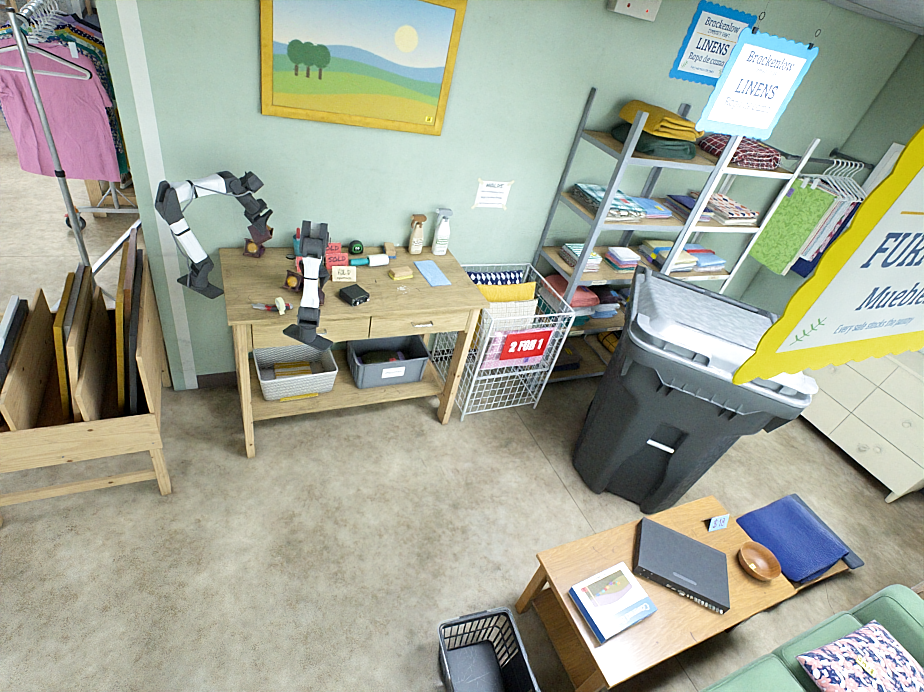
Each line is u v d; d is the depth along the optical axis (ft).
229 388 9.429
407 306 7.537
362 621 6.723
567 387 11.624
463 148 8.237
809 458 11.478
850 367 11.139
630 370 7.561
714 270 11.262
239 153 6.960
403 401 10.142
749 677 5.827
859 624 6.735
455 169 8.431
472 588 7.403
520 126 8.378
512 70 7.702
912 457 10.283
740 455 11.042
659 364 7.102
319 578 7.046
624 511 9.132
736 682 5.756
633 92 8.798
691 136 8.380
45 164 8.449
